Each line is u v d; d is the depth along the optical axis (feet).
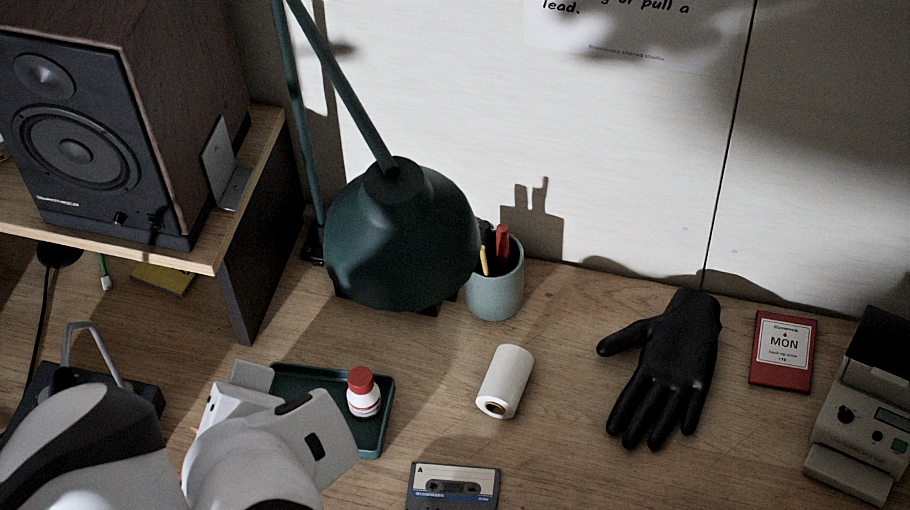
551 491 4.850
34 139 4.344
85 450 2.739
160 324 5.342
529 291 5.354
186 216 4.571
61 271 5.514
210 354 5.251
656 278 5.371
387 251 3.411
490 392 4.924
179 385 5.176
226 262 4.800
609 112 4.646
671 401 4.973
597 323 5.253
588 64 4.481
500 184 5.146
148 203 4.482
